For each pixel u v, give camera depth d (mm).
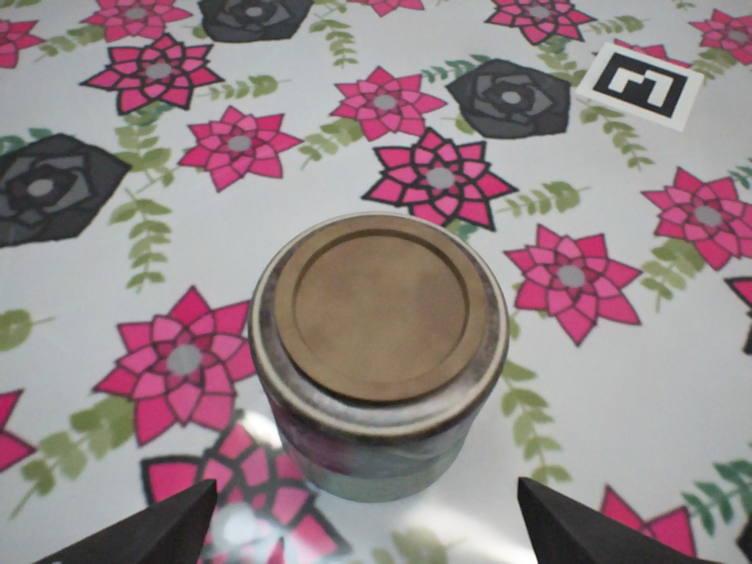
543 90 324
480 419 204
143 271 235
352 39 346
